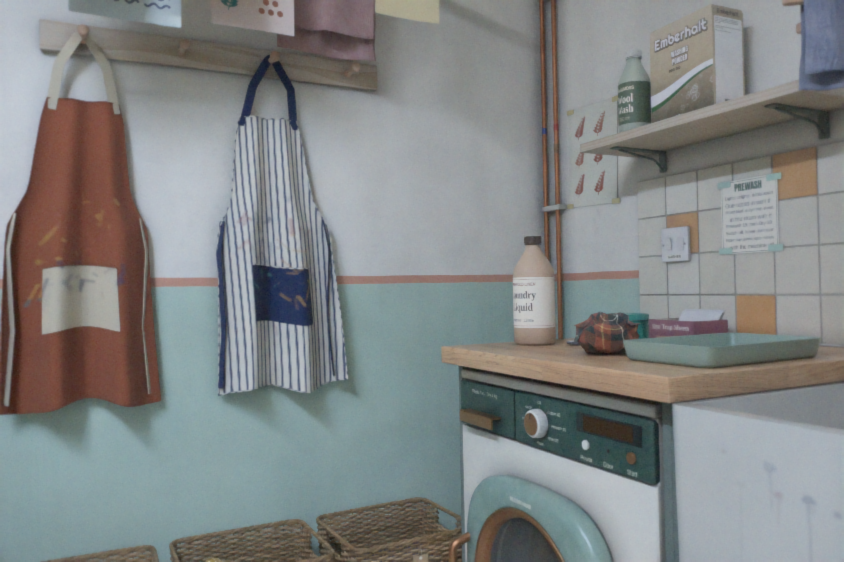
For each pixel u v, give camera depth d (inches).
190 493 68.43
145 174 67.17
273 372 71.49
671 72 62.96
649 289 72.77
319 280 73.69
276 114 73.14
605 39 78.93
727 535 35.99
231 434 70.34
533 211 87.86
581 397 47.93
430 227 81.15
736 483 35.41
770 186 59.99
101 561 62.14
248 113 70.23
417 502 76.73
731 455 35.64
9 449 61.59
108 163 63.45
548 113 88.48
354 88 76.91
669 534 41.44
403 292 79.39
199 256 69.29
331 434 75.14
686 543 38.43
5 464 61.43
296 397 73.47
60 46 63.38
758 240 61.10
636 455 43.09
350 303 76.45
